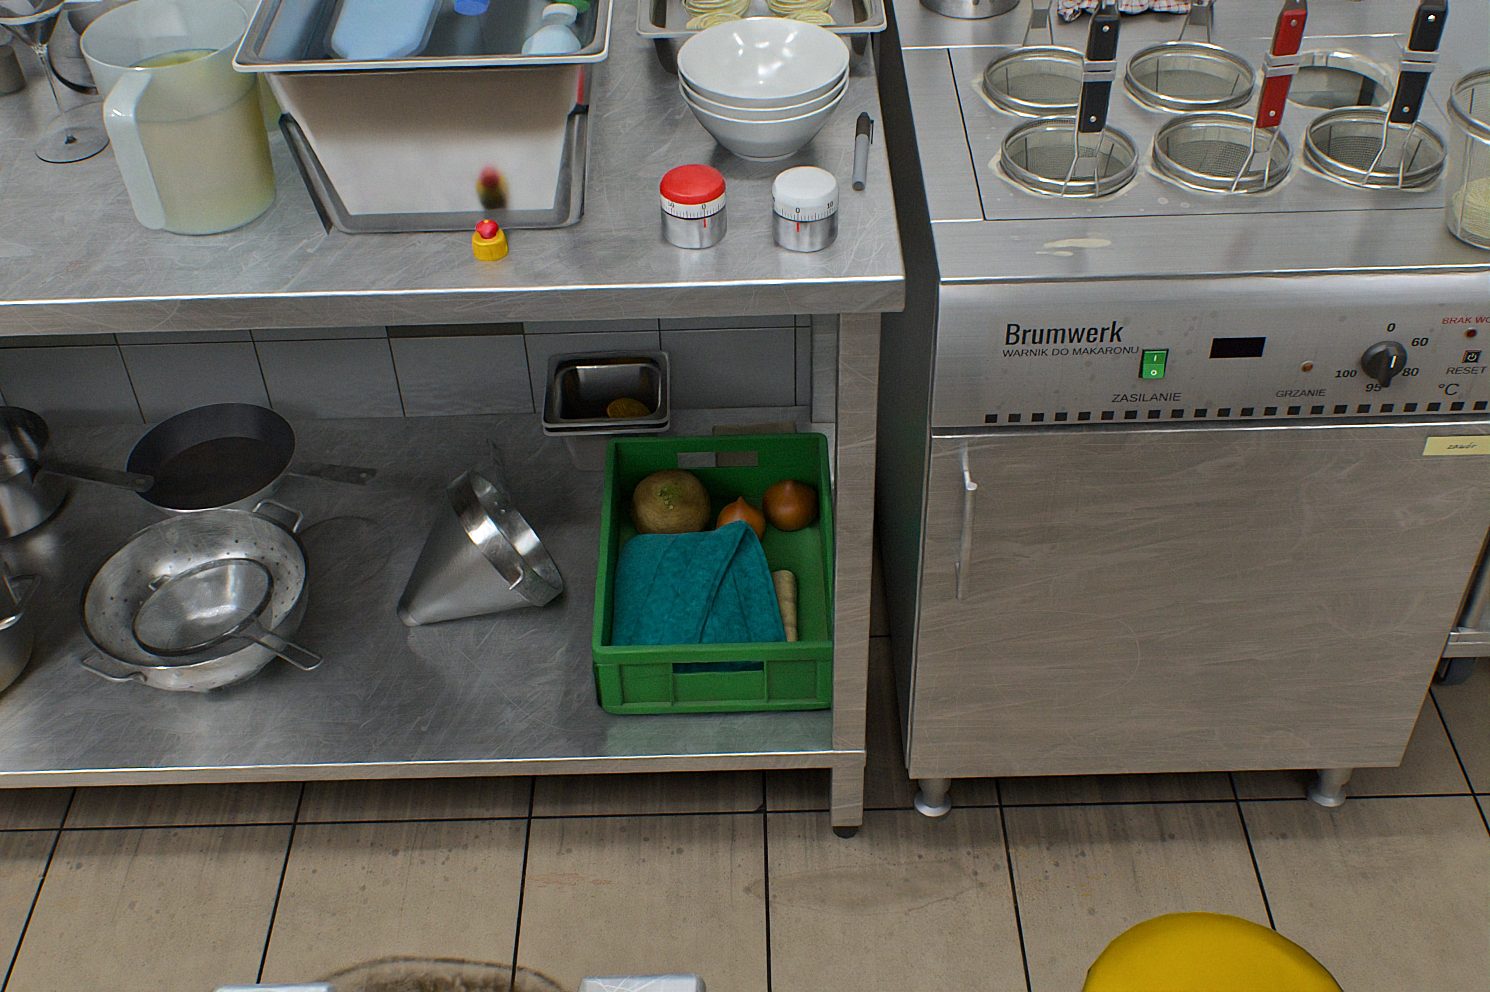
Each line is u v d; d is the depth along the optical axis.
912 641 1.892
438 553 2.283
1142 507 1.724
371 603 2.215
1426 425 1.654
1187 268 1.525
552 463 2.418
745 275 1.534
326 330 2.442
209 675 1.999
